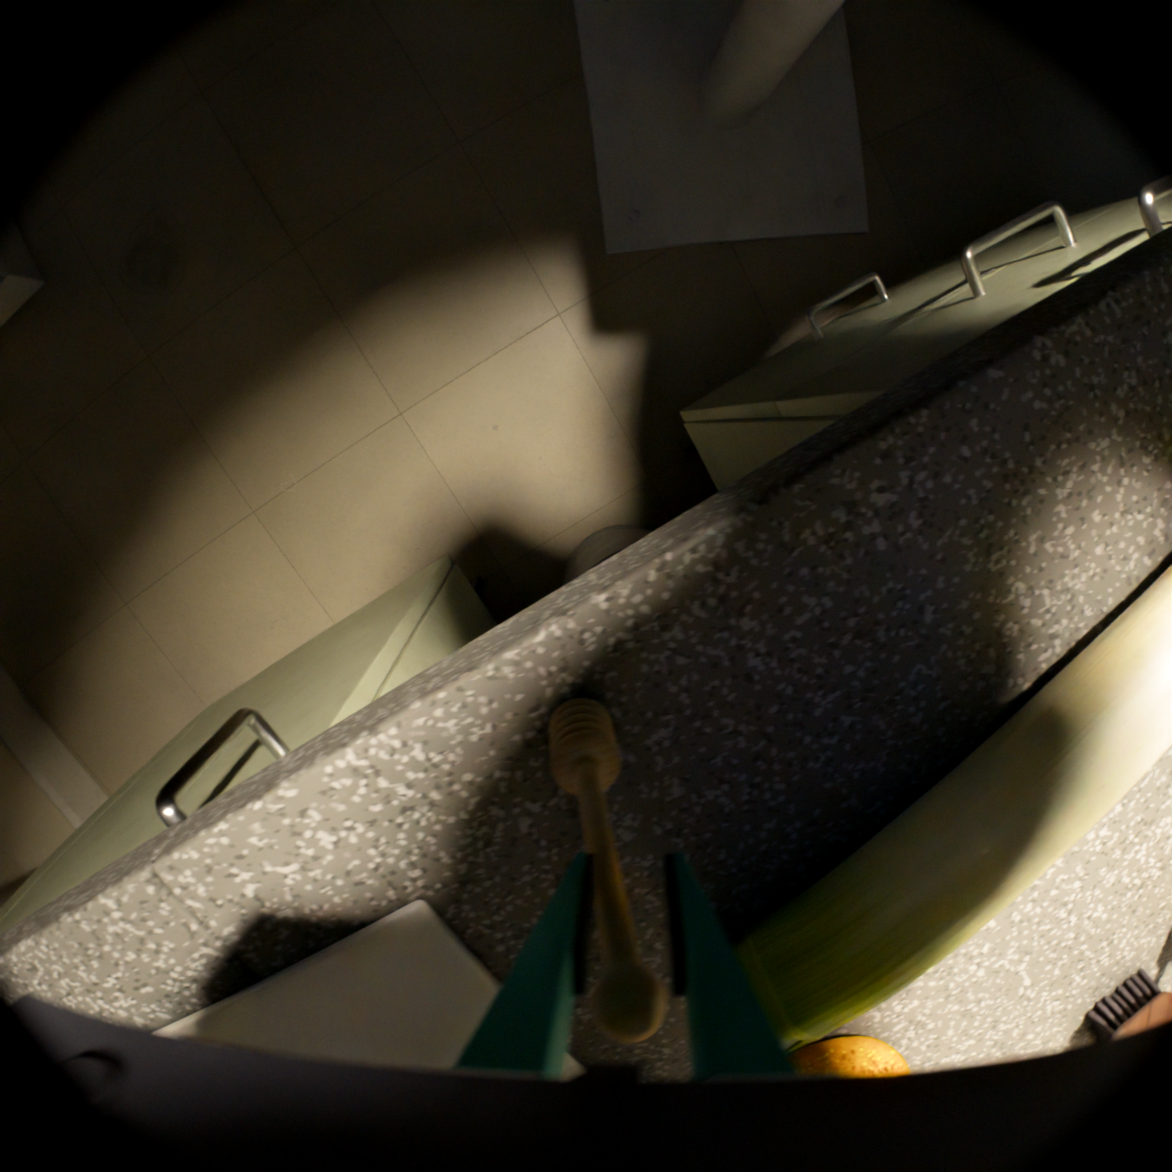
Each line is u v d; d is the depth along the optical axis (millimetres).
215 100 841
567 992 88
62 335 907
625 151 922
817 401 488
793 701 207
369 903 211
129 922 205
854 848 226
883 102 943
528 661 193
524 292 977
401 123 887
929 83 939
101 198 857
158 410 961
